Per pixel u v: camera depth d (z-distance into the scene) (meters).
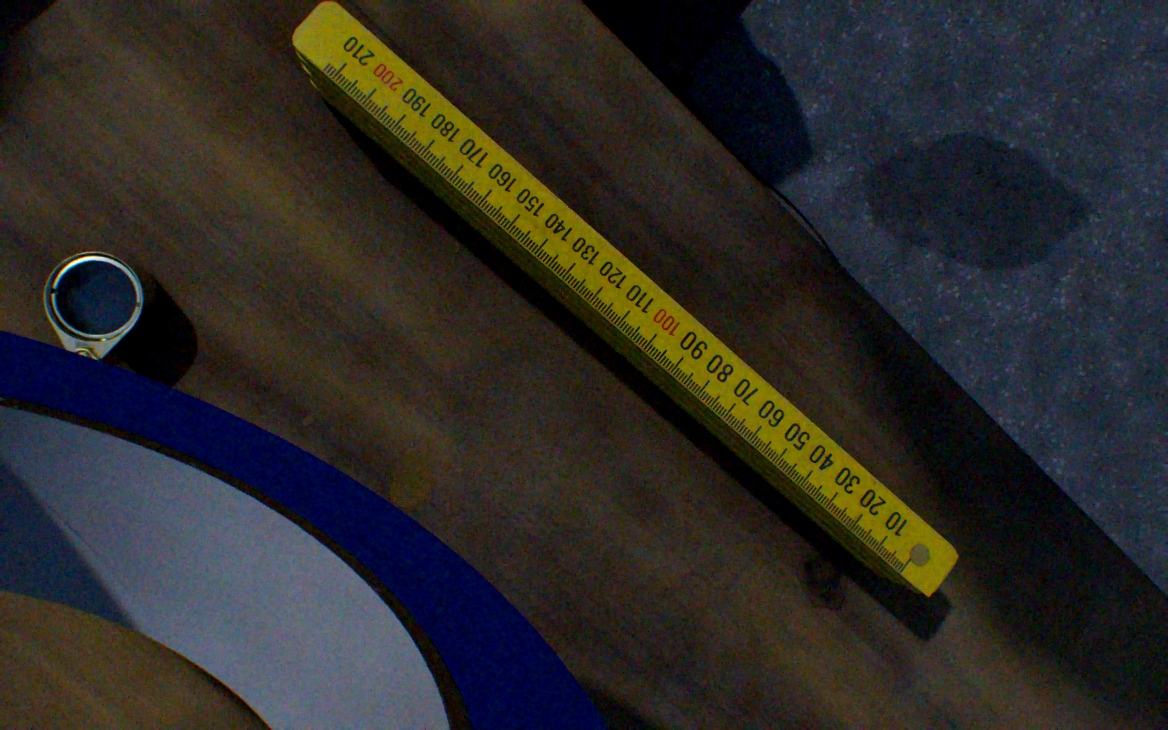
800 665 0.266
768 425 0.229
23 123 0.233
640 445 0.259
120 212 0.236
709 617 0.261
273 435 0.129
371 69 0.214
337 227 0.245
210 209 0.240
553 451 0.254
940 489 0.274
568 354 0.255
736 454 0.258
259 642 0.107
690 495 0.261
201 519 0.107
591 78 0.258
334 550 0.105
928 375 0.274
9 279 0.232
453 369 0.250
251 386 0.241
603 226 0.258
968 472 0.275
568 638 0.254
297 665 0.105
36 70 0.234
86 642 0.234
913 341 0.274
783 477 0.233
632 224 0.259
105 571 0.106
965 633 0.275
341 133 0.246
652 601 0.259
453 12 0.251
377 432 0.247
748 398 0.228
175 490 0.106
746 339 0.264
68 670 0.233
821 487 0.231
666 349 0.225
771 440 0.229
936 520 0.273
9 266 0.232
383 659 0.097
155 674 0.236
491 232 0.232
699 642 0.261
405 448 0.248
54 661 0.232
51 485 0.101
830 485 0.231
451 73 0.251
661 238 0.260
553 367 0.255
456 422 0.250
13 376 0.102
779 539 0.265
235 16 0.242
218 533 0.107
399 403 0.248
